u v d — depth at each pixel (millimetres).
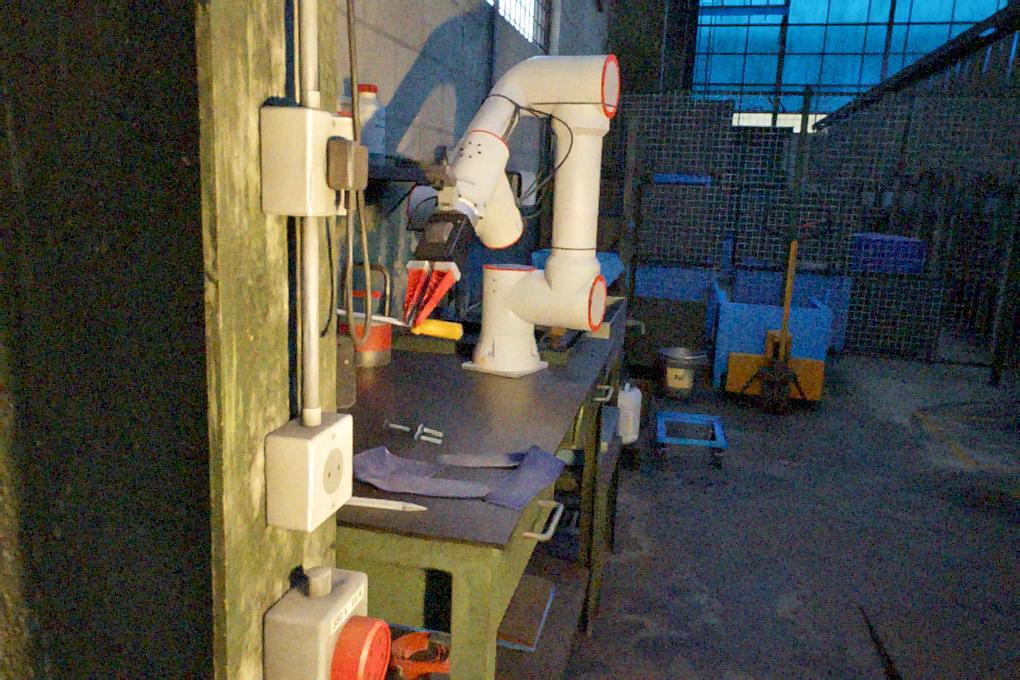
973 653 2173
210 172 571
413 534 890
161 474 744
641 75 6264
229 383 611
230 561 635
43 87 700
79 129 699
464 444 1194
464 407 1393
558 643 1827
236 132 591
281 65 646
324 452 684
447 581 958
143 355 725
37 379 757
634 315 5249
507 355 1637
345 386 1346
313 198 624
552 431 1278
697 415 4075
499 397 1470
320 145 628
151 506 753
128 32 671
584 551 2214
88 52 683
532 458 1098
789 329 5037
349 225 658
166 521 752
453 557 906
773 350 4601
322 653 685
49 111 702
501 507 965
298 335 713
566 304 1572
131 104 683
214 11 554
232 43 577
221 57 566
